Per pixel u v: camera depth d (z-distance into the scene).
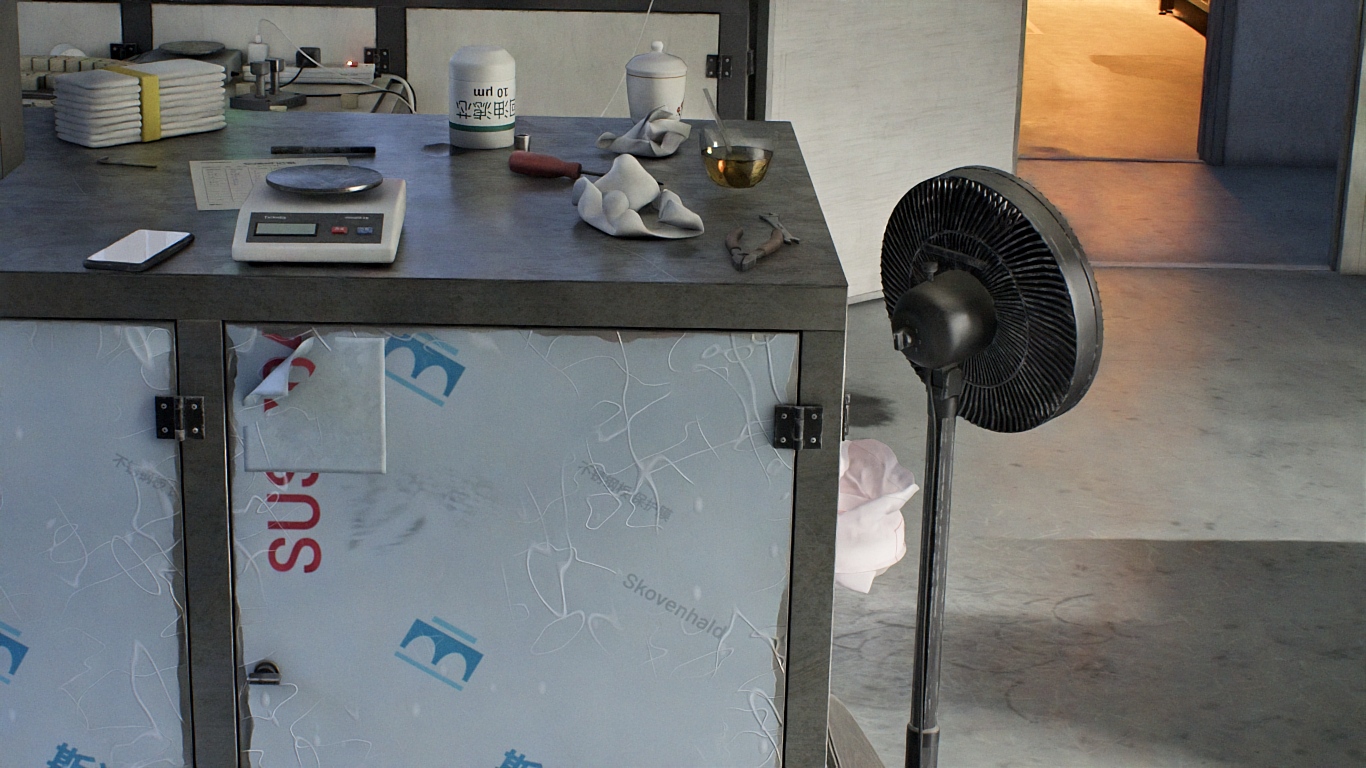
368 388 2.653
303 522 2.698
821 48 6.421
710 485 2.697
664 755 2.796
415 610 2.733
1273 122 8.775
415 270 2.646
